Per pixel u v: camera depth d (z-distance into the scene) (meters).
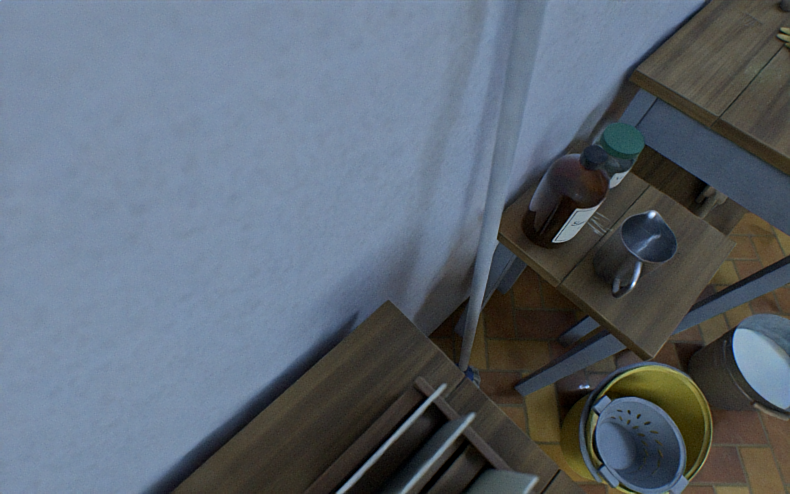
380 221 0.462
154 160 0.206
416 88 0.333
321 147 0.297
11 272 0.190
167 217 0.237
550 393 1.339
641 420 1.094
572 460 1.186
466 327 0.839
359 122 0.309
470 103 0.424
